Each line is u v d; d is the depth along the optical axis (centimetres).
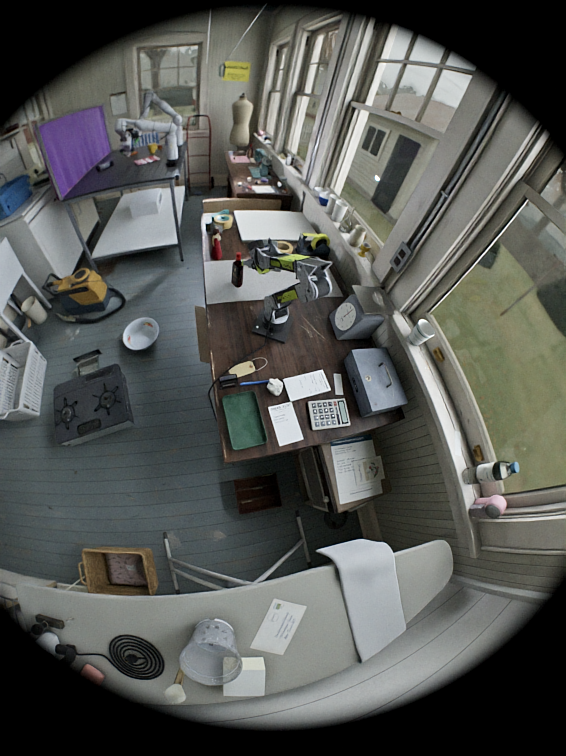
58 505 100.2
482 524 49.6
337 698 22.5
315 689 27.3
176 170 143.0
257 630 35.7
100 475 117.0
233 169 183.1
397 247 80.5
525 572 29.7
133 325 162.2
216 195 291.1
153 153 168.3
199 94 176.9
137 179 130.5
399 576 45.1
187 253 218.2
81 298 151.2
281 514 126.5
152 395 147.9
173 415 144.4
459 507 60.6
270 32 109.3
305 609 39.7
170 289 192.5
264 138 204.6
